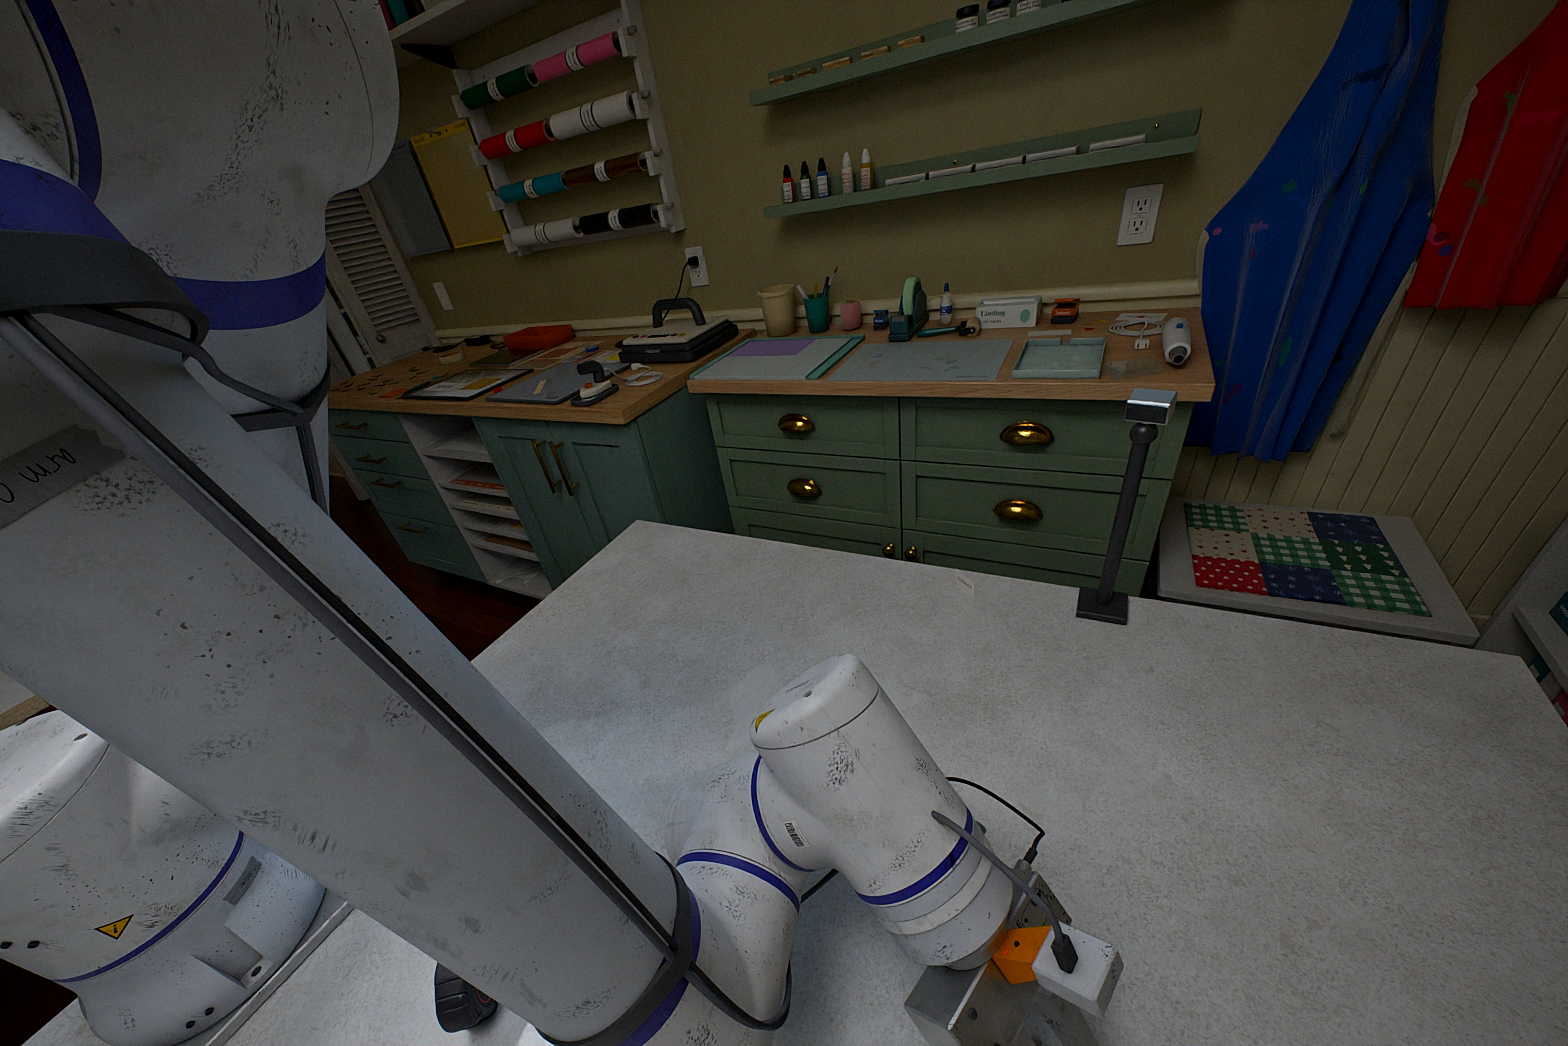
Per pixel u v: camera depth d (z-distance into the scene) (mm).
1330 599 1127
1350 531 1274
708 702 776
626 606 990
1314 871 497
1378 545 1225
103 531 162
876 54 1243
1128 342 1151
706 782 478
